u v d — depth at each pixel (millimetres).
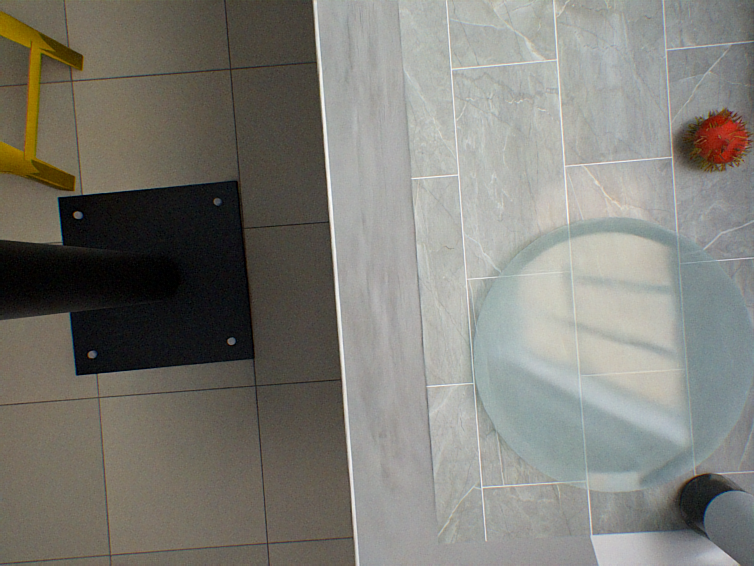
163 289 1171
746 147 445
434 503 455
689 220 447
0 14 1022
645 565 453
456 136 450
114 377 1270
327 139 453
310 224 1255
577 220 449
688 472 450
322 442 1262
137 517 1273
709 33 444
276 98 1253
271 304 1260
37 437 1275
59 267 794
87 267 869
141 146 1261
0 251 689
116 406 1270
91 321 1256
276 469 1265
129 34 1258
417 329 454
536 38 447
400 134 452
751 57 444
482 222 450
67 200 1253
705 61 445
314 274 1257
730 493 413
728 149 413
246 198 1258
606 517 451
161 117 1259
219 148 1257
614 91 447
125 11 1257
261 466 1266
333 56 452
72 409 1273
